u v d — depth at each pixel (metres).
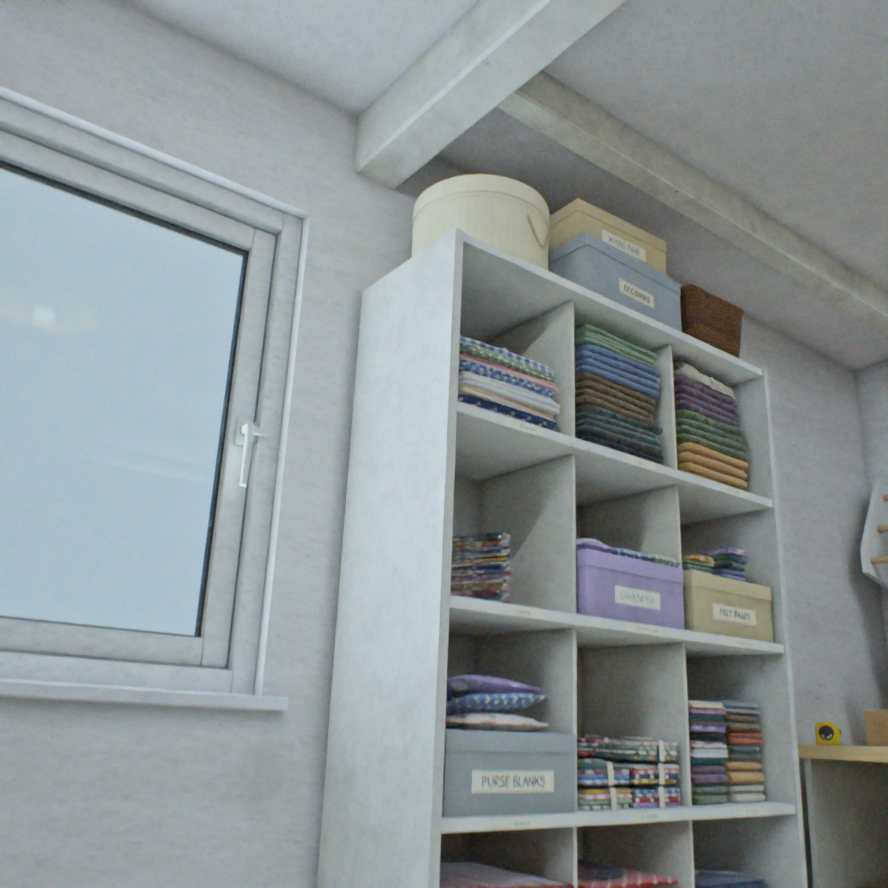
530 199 1.769
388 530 1.552
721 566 1.945
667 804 1.642
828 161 2.059
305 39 1.758
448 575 1.402
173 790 1.401
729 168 2.104
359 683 1.518
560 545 1.667
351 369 1.812
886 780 2.591
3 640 1.346
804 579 2.688
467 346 1.588
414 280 1.675
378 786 1.405
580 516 2.090
